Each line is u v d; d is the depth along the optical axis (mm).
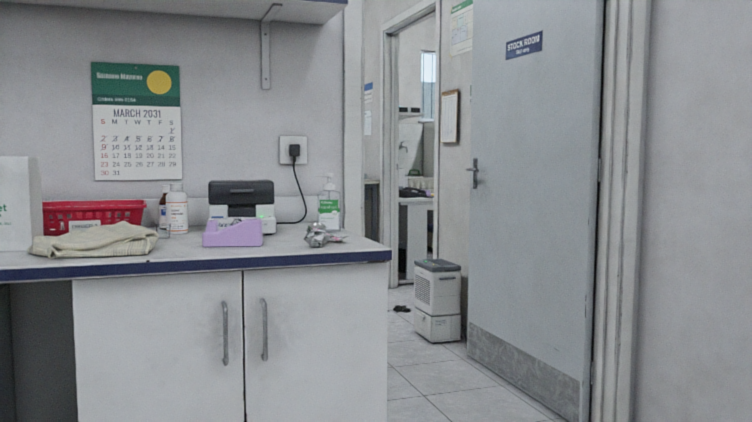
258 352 1319
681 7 2133
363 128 1954
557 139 2588
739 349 1954
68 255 1225
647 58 2281
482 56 3171
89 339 1209
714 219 2029
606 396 2405
